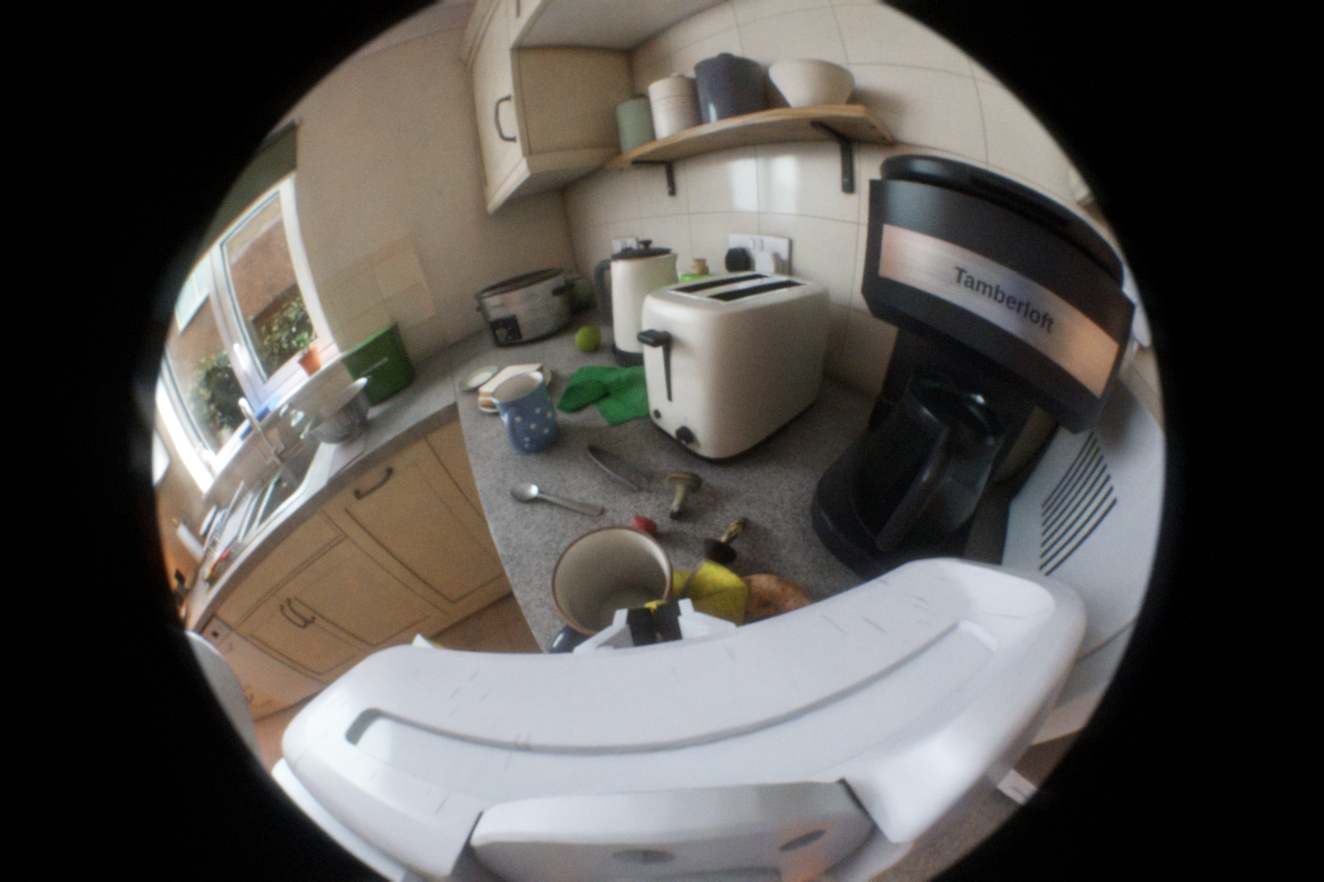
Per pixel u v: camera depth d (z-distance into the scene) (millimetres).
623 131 405
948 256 86
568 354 698
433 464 676
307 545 463
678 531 319
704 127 291
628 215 724
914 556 210
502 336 757
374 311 722
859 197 289
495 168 566
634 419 472
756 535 304
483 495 383
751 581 241
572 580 211
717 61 185
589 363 643
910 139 159
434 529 766
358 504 566
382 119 275
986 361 96
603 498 362
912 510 155
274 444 574
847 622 61
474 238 834
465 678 57
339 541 548
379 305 725
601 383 529
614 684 57
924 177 71
